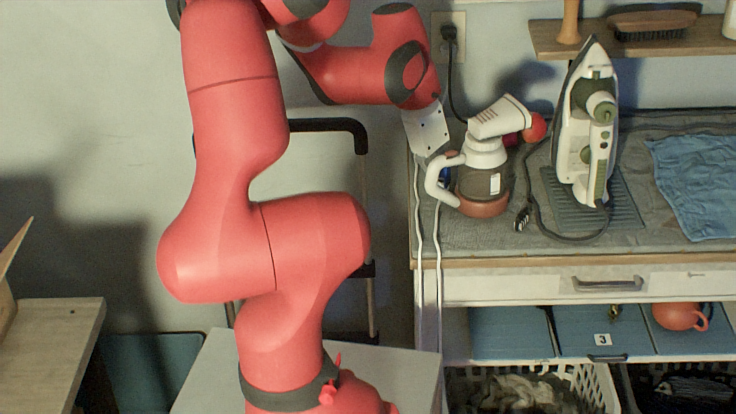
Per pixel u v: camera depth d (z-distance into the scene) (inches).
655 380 94.17
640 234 63.43
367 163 81.27
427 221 65.55
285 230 41.57
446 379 95.39
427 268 63.37
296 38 52.66
